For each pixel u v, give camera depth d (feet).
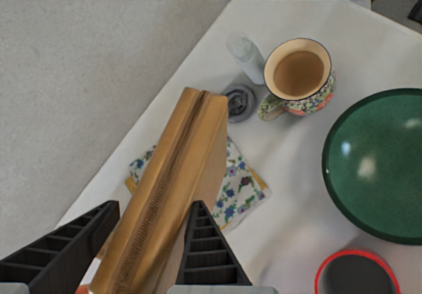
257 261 1.580
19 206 2.411
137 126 2.043
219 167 0.680
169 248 0.462
